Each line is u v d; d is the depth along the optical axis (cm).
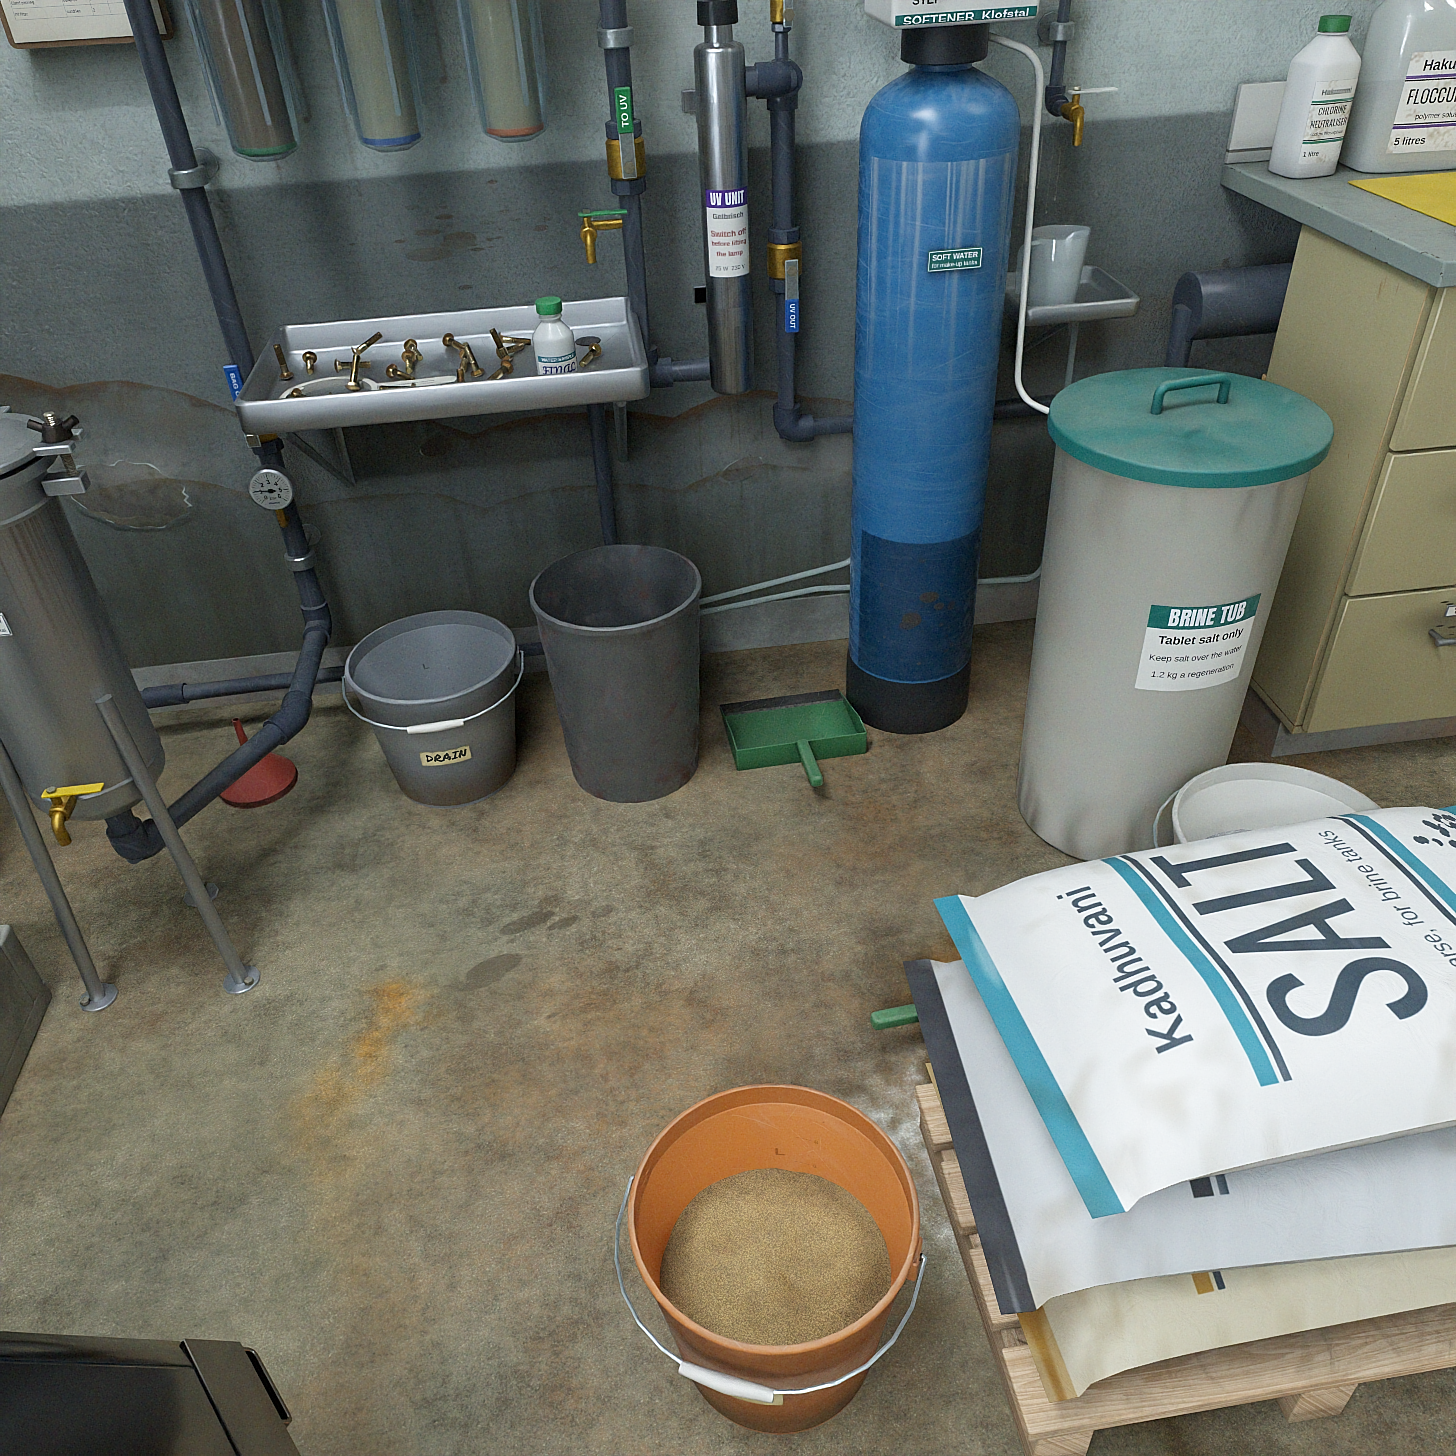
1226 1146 97.8
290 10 172.8
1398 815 122.9
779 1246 127.8
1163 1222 105.4
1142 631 163.6
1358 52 194.0
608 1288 139.1
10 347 195.6
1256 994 102.9
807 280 204.9
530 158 188.3
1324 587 187.9
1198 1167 97.6
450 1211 148.0
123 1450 87.3
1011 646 244.2
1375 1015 101.0
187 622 229.2
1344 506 180.4
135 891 197.8
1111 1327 114.5
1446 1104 99.9
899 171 165.6
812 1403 119.5
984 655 242.0
